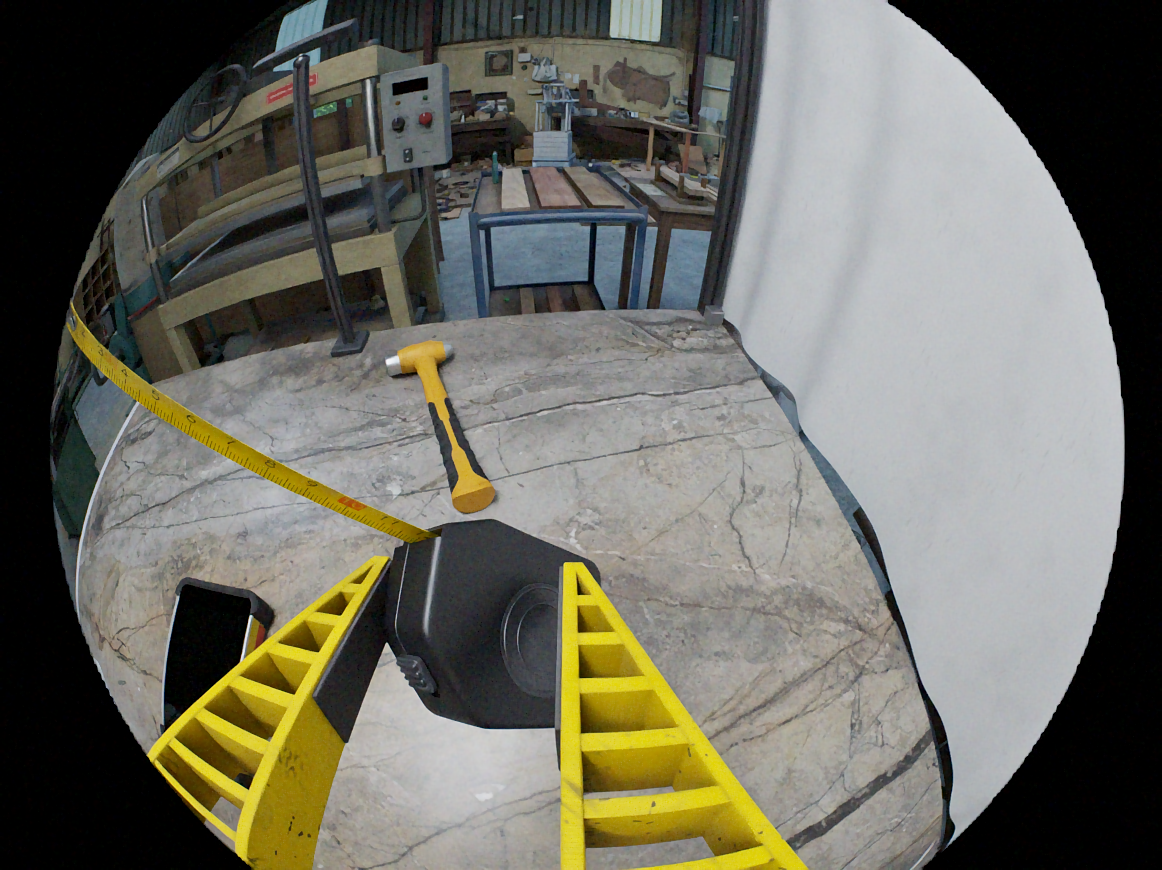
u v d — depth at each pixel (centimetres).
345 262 120.3
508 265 270.4
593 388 58.9
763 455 51.4
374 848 19.4
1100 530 9.8
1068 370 14.5
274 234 111.3
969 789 15.6
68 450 77.9
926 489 34.5
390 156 98.7
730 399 58.7
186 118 45.8
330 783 5.0
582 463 49.4
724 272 68.4
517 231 323.5
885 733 26.7
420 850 20.3
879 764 24.5
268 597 34.4
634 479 48.1
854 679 31.3
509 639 9.1
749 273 65.3
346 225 115.0
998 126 11.4
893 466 39.9
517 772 26.6
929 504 33.7
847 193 38.7
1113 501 7.9
